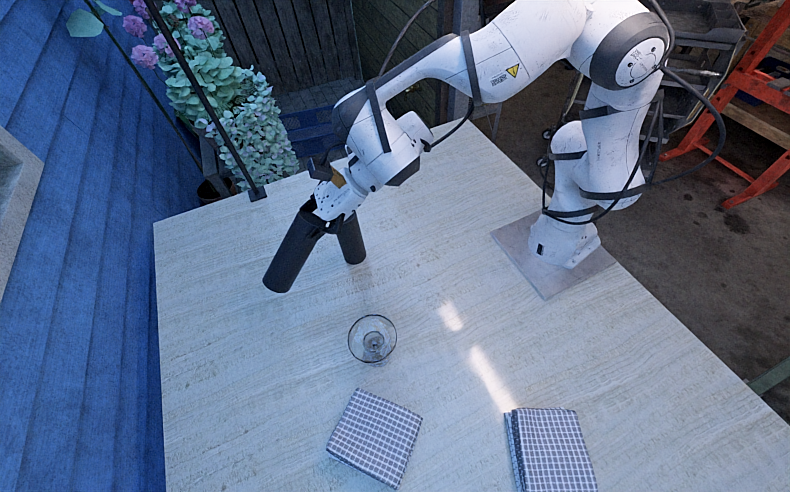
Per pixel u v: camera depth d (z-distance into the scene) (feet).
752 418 2.561
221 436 2.614
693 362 2.817
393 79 1.792
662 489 2.328
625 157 2.262
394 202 4.012
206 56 4.337
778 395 5.301
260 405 2.736
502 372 2.823
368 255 3.572
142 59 3.827
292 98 10.894
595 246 3.438
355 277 3.418
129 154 4.849
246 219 3.934
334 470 2.458
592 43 1.621
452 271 3.420
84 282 3.113
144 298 3.911
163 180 5.655
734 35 5.492
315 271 3.477
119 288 3.550
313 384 2.818
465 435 2.561
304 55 10.136
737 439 2.485
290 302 3.277
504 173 4.240
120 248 3.829
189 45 4.706
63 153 3.510
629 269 6.732
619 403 2.654
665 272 6.663
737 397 2.650
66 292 2.897
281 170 5.309
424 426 2.606
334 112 1.905
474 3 5.195
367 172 2.284
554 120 9.717
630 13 1.529
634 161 2.291
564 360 2.863
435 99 6.778
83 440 2.546
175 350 3.032
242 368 2.917
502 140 9.263
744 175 7.678
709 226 7.291
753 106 8.102
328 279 3.415
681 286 6.472
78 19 4.212
